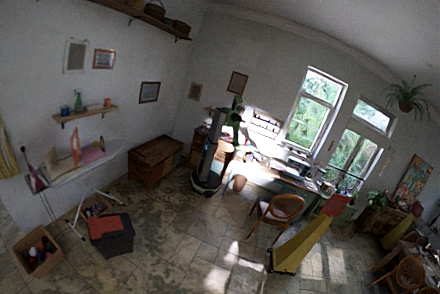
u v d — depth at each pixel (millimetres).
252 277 1432
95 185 1660
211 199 2510
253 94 2704
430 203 1958
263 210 1958
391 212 2045
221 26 2479
